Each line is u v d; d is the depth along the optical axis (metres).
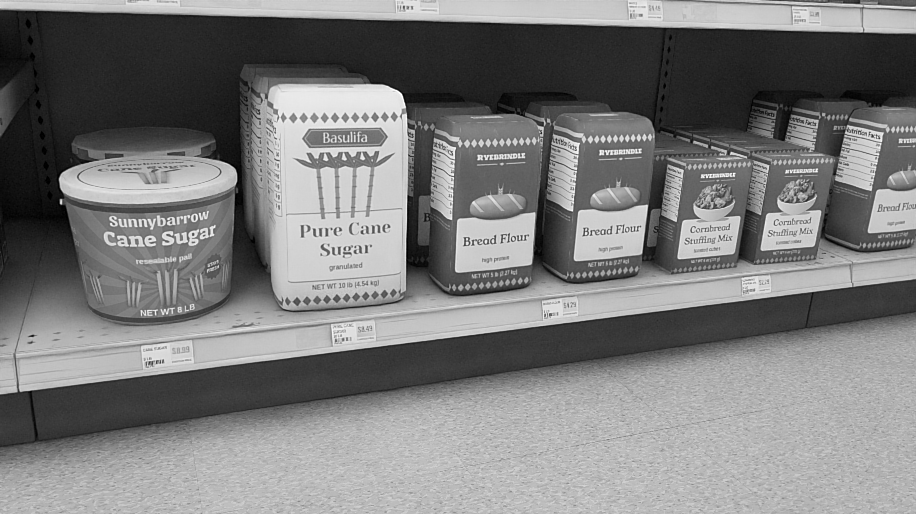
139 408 1.018
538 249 1.267
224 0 0.912
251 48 1.411
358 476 0.946
